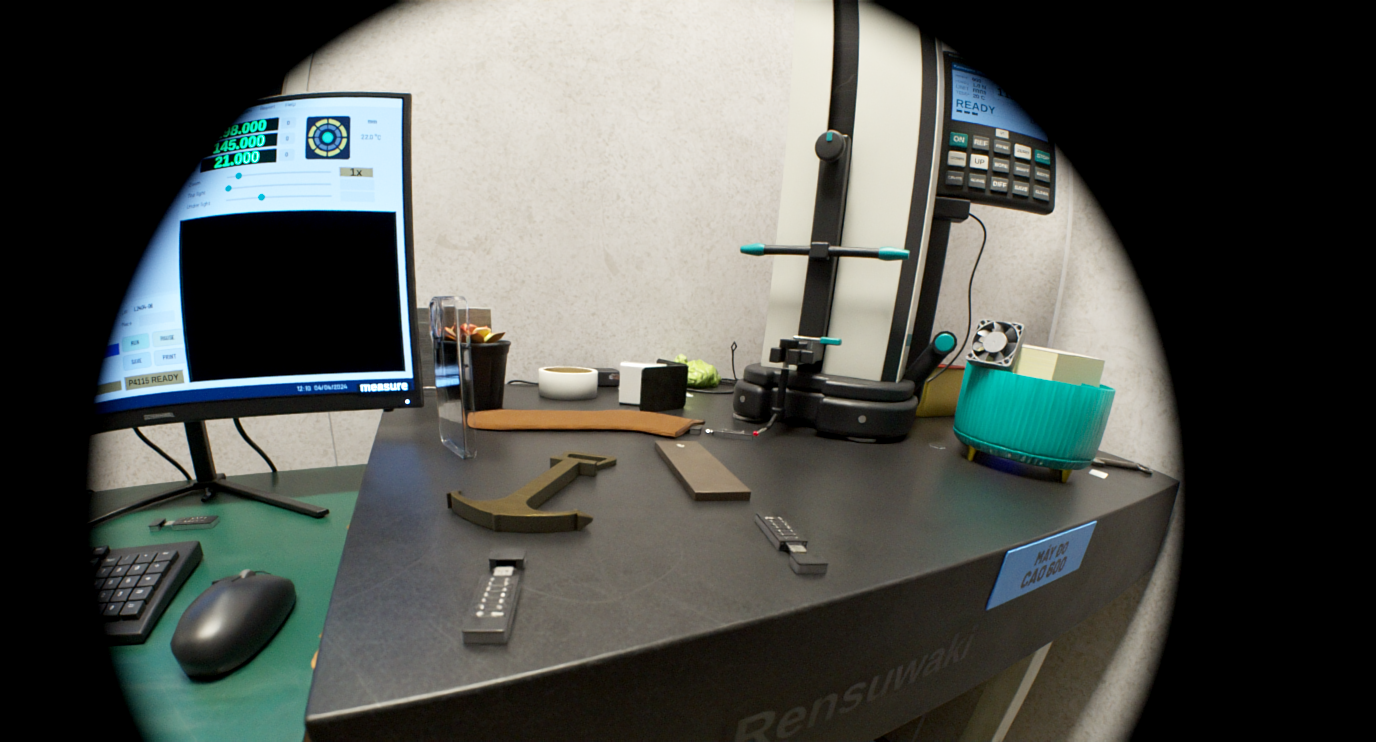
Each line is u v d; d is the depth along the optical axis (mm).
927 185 519
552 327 872
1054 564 362
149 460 671
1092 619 712
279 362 460
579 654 197
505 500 315
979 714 709
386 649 191
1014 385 462
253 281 427
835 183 540
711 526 323
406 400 524
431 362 694
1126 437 642
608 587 245
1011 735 854
